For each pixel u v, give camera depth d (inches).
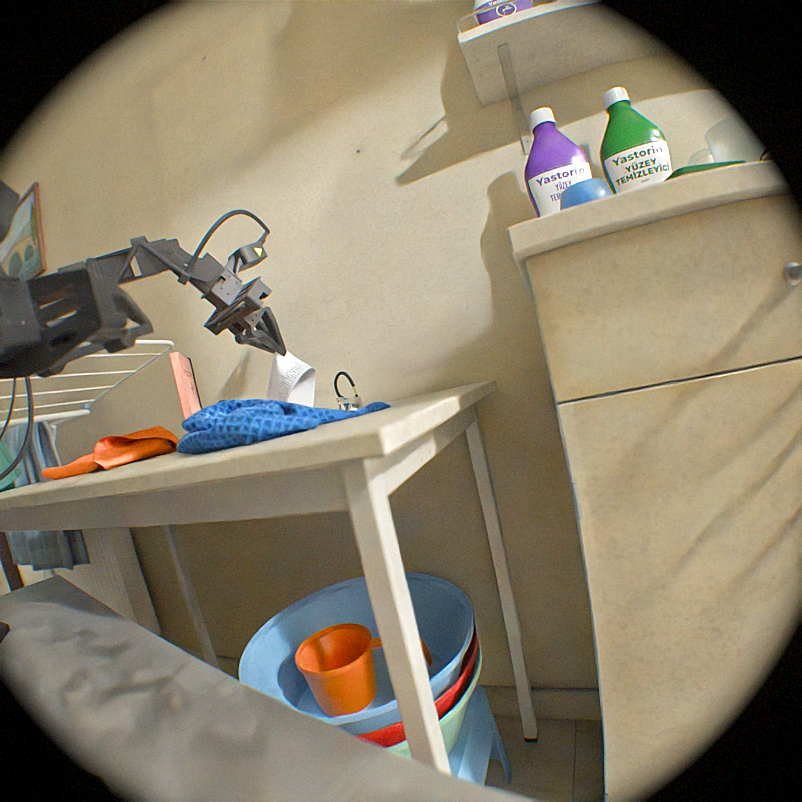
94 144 44.82
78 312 10.62
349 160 32.20
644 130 20.48
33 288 10.08
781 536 12.89
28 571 60.01
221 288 22.22
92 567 49.96
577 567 29.63
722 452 13.52
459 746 22.27
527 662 32.17
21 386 58.80
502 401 30.20
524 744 29.73
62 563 42.16
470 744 22.47
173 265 19.80
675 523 14.46
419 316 31.79
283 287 36.36
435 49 28.12
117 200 43.96
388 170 31.07
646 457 14.61
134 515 17.25
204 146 37.86
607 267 14.25
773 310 12.20
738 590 13.72
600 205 13.36
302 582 40.34
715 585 14.07
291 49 32.73
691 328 13.42
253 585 43.19
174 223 40.67
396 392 33.46
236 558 43.60
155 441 28.02
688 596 14.53
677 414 13.99
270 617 42.92
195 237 39.73
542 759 27.81
